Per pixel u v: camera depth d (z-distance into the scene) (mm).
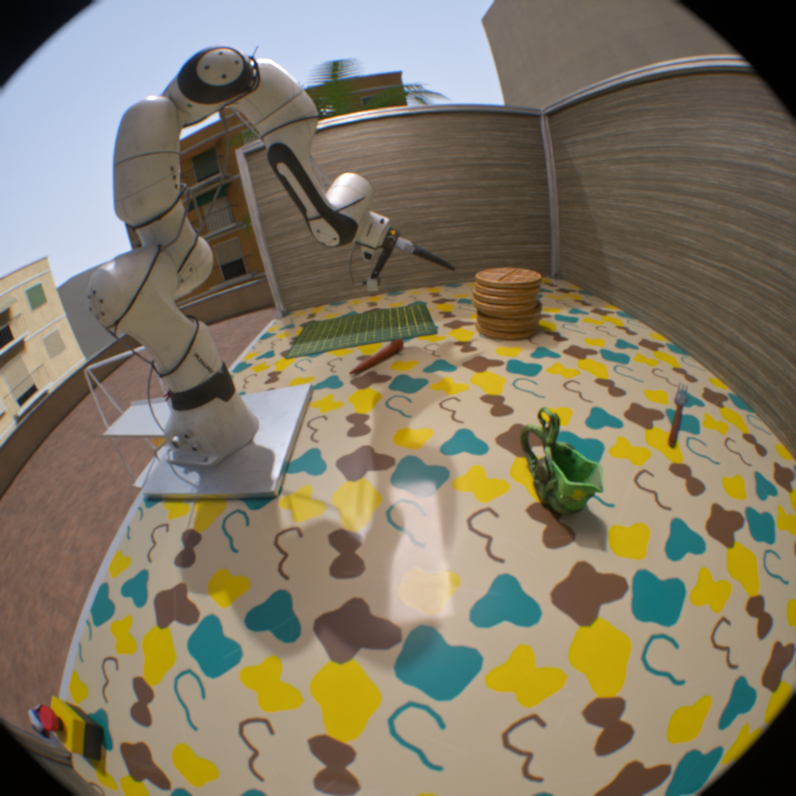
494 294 676
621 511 299
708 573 182
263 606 288
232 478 454
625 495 315
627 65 323
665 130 303
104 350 4730
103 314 277
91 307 271
